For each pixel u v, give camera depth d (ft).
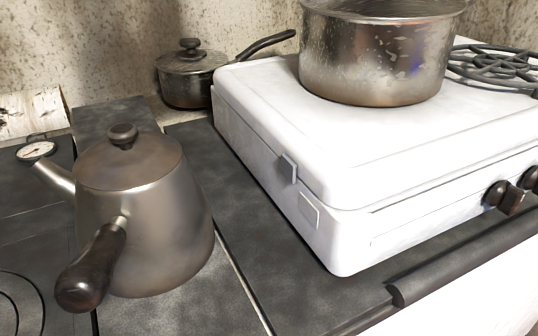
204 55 2.261
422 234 1.274
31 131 2.136
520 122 1.337
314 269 1.251
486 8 2.235
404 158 1.127
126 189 1.036
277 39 2.393
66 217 1.556
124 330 1.122
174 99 2.257
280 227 1.418
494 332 2.406
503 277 1.836
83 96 2.429
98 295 0.802
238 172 1.719
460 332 2.010
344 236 1.072
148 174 1.073
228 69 1.782
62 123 2.196
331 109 1.427
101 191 1.041
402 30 1.238
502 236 1.310
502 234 1.316
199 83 2.183
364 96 1.392
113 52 2.376
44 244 1.429
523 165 1.380
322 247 1.189
